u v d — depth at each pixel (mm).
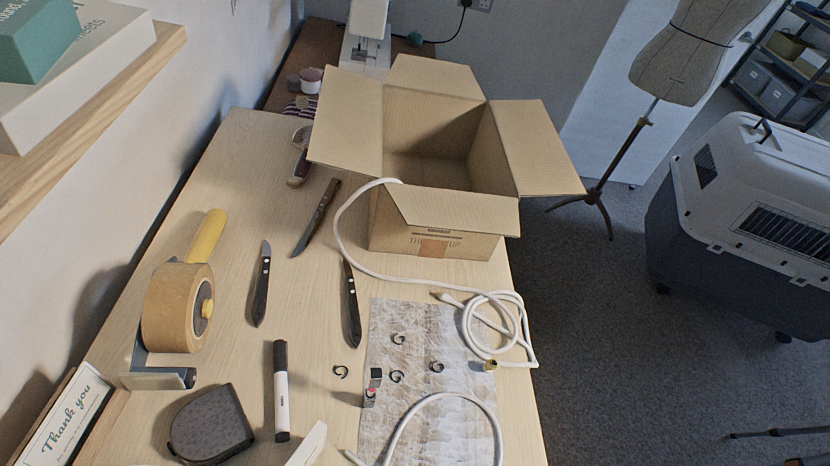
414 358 628
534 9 1768
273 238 725
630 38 2086
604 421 1607
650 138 2540
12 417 457
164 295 491
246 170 825
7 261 423
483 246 760
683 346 1949
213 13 847
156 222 728
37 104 289
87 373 461
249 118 940
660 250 1998
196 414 497
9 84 286
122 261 637
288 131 938
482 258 786
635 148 2589
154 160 692
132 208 645
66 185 494
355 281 701
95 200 552
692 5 1606
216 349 575
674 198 1987
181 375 492
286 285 667
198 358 561
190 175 844
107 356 538
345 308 662
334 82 765
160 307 487
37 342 480
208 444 478
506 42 1866
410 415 563
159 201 728
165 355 555
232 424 498
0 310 422
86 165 524
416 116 899
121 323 571
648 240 2224
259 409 535
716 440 1654
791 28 4350
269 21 1266
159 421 502
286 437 506
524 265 2084
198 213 727
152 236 720
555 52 1903
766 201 1628
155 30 434
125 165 610
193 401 505
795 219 1644
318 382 574
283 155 879
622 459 1521
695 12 1611
